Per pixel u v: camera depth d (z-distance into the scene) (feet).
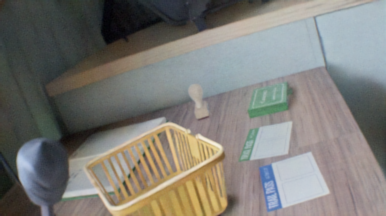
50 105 3.356
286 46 2.833
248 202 1.482
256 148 1.877
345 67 2.811
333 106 2.012
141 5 3.859
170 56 2.958
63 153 0.843
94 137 2.789
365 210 1.177
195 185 1.332
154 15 4.136
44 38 3.486
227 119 2.367
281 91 2.343
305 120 1.978
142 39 3.809
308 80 2.515
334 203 1.279
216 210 1.487
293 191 1.437
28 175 0.798
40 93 3.285
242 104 2.520
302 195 1.391
